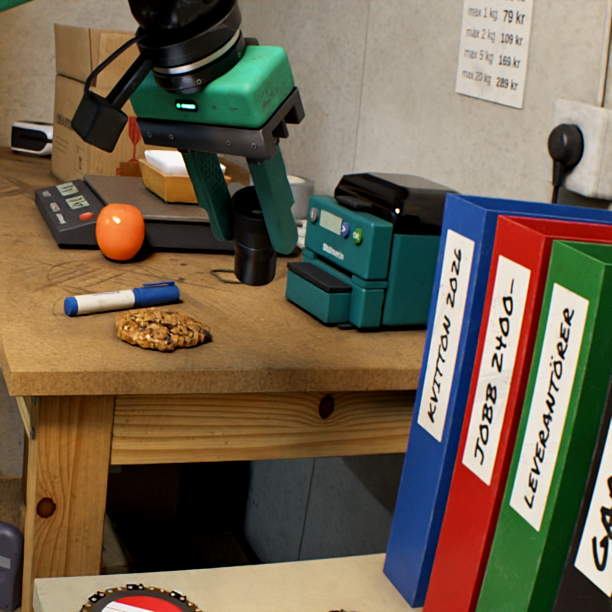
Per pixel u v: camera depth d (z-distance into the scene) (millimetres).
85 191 1301
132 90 556
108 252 1106
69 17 1889
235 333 907
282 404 864
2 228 1244
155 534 1862
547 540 590
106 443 842
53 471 841
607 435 528
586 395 558
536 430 604
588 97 896
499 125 1065
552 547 593
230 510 2020
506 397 640
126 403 835
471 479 683
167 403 843
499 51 1049
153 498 1837
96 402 828
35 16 1876
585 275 550
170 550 1839
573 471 575
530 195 1011
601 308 539
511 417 634
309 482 1631
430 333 744
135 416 841
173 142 615
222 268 1131
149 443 852
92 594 764
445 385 722
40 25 1884
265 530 1826
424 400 754
